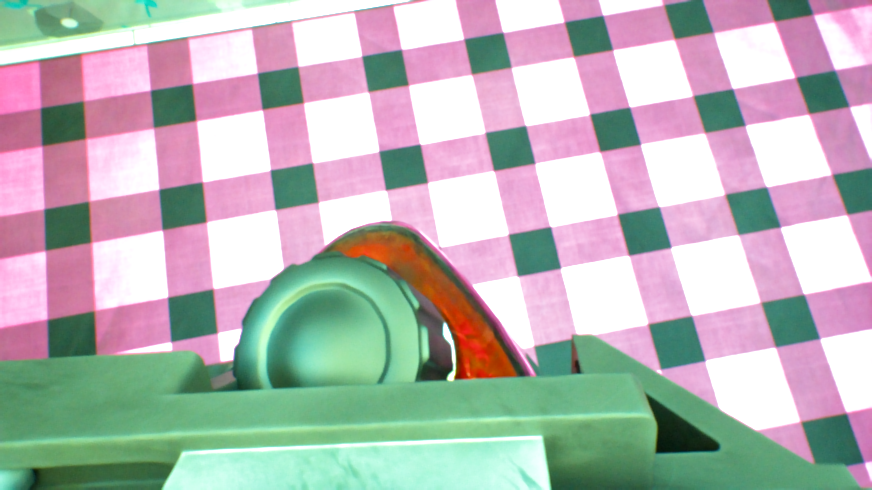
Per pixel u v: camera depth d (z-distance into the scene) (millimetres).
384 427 66
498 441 66
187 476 65
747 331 598
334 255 96
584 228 624
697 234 623
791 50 677
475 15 687
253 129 650
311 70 668
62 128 649
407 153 644
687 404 101
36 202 628
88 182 634
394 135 649
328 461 65
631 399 66
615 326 599
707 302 605
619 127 653
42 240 618
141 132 648
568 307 603
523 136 650
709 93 663
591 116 656
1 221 623
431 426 66
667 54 675
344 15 686
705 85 666
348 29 681
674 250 619
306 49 675
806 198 633
